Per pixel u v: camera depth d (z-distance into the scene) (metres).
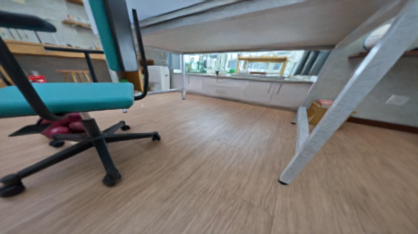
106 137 0.603
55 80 1.699
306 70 1.133
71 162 0.574
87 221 0.361
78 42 1.735
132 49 0.396
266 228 0.361
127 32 0.359
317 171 0.580
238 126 1.014
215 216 0.386
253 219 0.382
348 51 1.021
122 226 0.353
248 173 0.553
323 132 0.355
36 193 0.432
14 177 0.410
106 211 0.387
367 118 1.124
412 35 0.221
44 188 0.451
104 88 0.494
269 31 0.580
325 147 0.772
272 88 1.431
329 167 0.608
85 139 0.577
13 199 0.411
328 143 0.818
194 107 1.465
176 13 0.452
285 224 0.373
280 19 0.443
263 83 1.460
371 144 0.827
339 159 0.668
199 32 0.641
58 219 0.363
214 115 1.236
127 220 0.367
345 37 0.625
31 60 1.487
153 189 0.463
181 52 1.436
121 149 0.678
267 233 0.350
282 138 0.857
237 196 0.450
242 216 0.389
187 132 0.888
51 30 0.219
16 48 1.064
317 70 1.129
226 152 0.688
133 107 1.377
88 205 0.402
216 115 1.238
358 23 0.450
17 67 0.224
